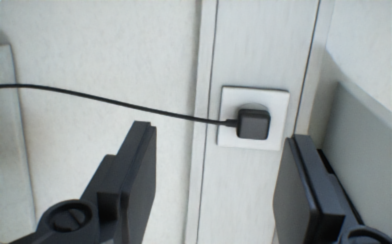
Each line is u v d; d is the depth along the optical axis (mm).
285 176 108
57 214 78
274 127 449
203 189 505
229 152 478
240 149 475
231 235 534
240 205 511
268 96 433
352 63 464
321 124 501
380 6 434
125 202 82
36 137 540
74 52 483
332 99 485
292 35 411
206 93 447
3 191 541
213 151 479
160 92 498
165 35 465
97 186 93
